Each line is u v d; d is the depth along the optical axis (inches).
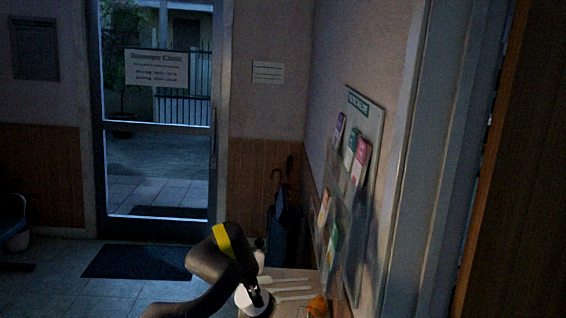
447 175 34.88
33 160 133.24
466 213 36.78
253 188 137.59
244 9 122.52
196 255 36.58
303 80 128.61
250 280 41.32
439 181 35.29
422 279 37.61
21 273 119.30
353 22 62.59
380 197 42.25
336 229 48.97
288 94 129.68
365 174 45.48
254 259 40.95
